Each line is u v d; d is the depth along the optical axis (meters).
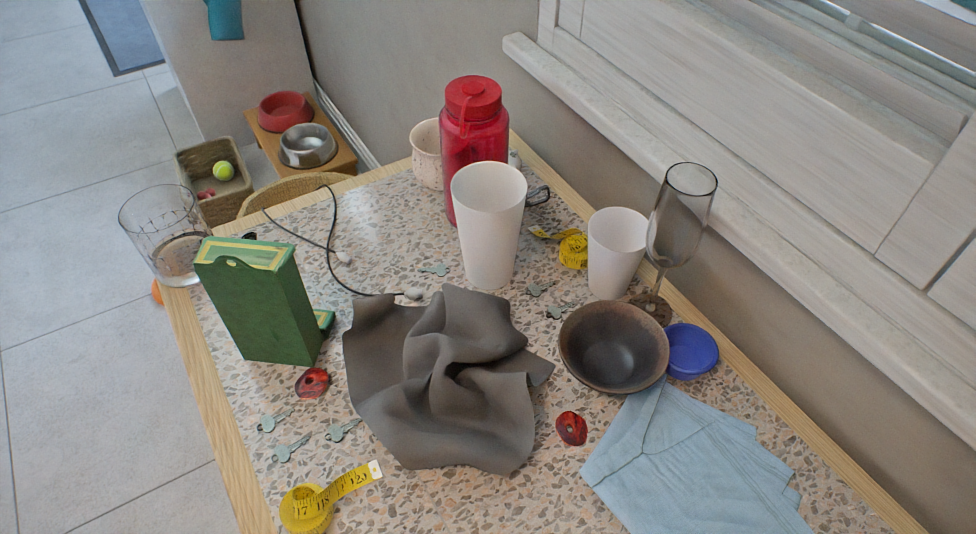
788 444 0.651
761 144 0.619
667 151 0.723
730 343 0.740
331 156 1.910
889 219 0.531
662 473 0.619
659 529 0.576
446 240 0.842
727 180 0.673
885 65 0.705
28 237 1.882
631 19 0.709
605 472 0.610
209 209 1.849
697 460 0.629
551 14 0.831
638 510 0.587
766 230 0.638
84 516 1.333
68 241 1.874
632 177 0.819
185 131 2.248
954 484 0.574
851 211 0.561
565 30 0.832
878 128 0.513
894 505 0.613
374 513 0.597
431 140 0.919
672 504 0.598
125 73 2.494
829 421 0.682
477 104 0.702
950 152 0.466
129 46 2.628
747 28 0.838
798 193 0.604
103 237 1.888
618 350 0.711
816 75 0.767
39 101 2.358
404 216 0.872
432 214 0.875
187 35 1.849
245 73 2.021
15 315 1.686
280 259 0.591
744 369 0.716
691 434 0.650
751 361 0.757
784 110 0.580
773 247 0.622
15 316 1.684
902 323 0.555
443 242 0.839
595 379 0.682
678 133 0.710
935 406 0.519
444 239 0.843
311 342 0.689
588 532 0.588
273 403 0.674
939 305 0.526
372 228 0.855
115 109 2.332
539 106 0.952
